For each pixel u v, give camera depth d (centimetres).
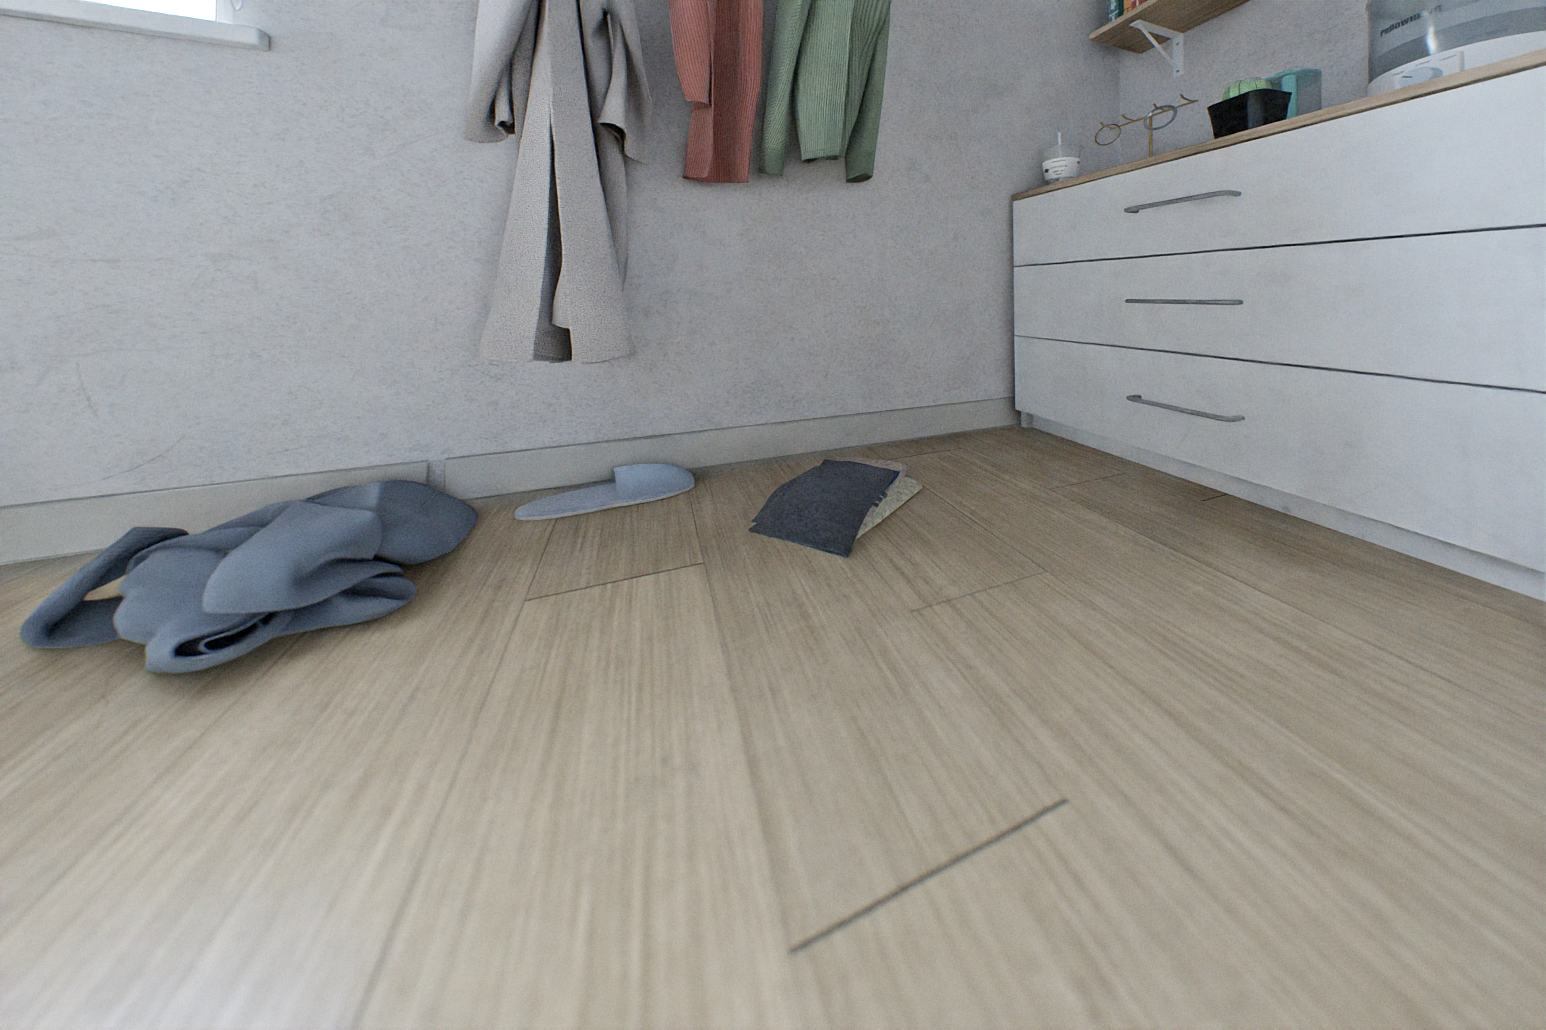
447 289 75.8
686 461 88.2
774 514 67.1
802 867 26.9
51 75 60.5
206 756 33.5
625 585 53.1
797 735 35.0
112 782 31.7
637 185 86.6
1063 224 102.0
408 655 42.9
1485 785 31.2
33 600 50.9
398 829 28.9
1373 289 58.6
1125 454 93.1
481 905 25.3
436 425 75.1
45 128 60.3
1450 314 53.0
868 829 28.8
